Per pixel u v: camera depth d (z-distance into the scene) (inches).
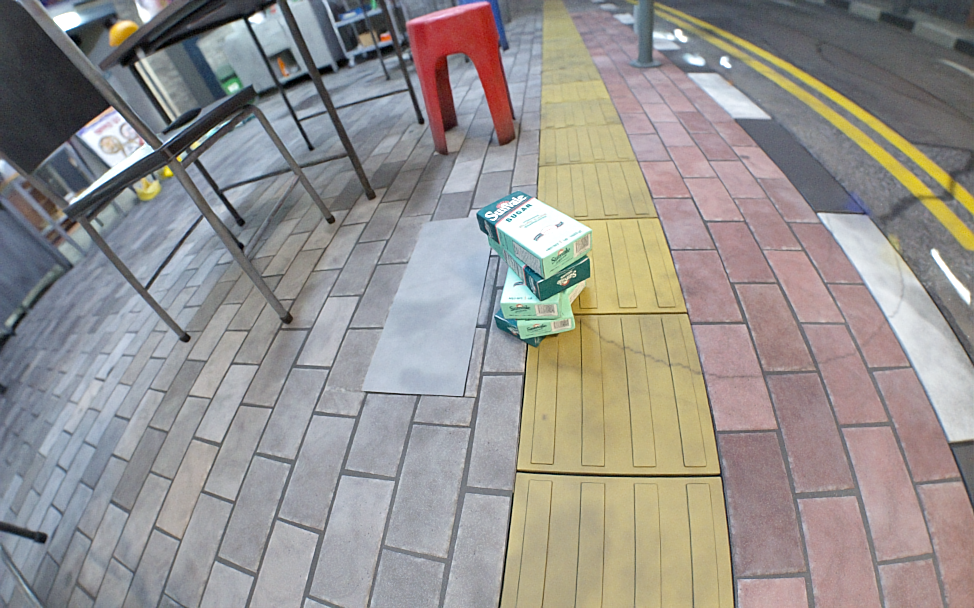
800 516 14.31
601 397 21.37
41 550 21.21
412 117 63.43
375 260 35.31
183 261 49.09
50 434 31.53
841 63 52.29
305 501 21.03
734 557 14.22
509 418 21.99
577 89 56.53
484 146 46.98
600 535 16.58
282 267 39.07
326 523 19.98
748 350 20.73
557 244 18.22
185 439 26.32
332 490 21.25
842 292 21.33
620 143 40.50
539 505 18.27
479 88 67.47
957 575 9.24
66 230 119.84
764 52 60.22
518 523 18.02
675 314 23.93
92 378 36.21
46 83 12.69
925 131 31.91
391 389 25.13
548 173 38.81
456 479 20.21
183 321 37.95
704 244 27.30
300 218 46.12
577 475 19.29
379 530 19.08
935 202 23.90
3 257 57.08
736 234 27.27
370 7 123.26
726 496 16.15
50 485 26.24
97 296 53.20
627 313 25.06
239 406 27.44
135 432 28.20
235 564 19.01
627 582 14.95
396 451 22.14
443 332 27.37
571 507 17.94
